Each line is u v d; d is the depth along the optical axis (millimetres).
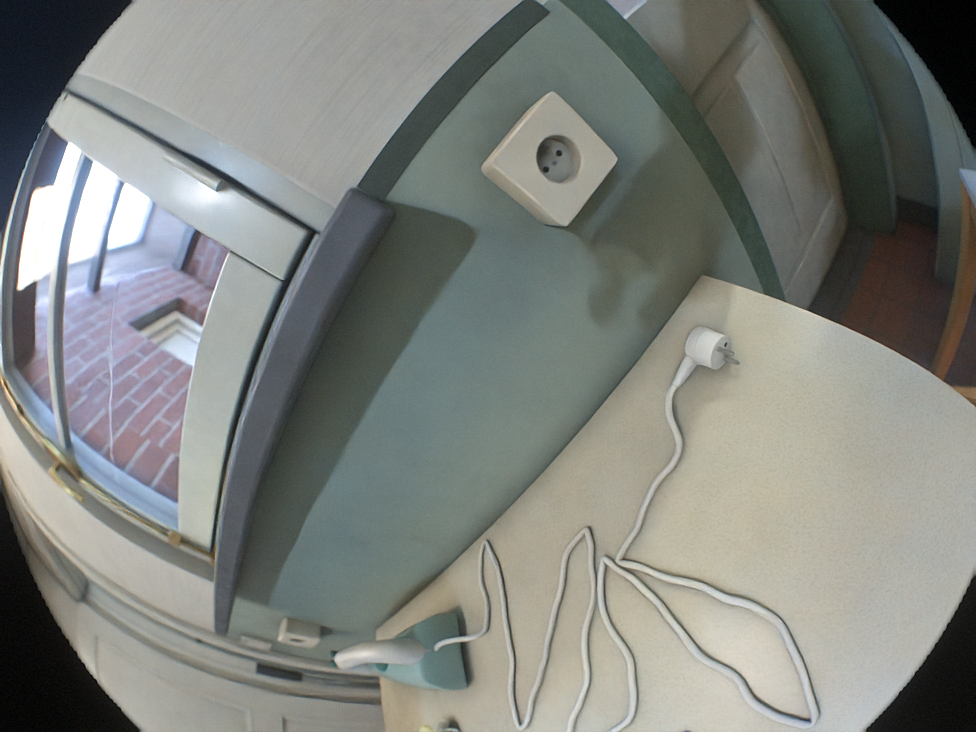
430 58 180
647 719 145
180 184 174
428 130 208
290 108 167
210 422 278
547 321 314
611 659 206
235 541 219
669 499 257
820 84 400
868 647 56
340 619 478
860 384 155
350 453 316
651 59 214
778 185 578
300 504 327
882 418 130
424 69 183
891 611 58
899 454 109
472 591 388
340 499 340
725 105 445
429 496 376
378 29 156
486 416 344
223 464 308
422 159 218
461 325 290
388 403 303
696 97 435
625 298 329
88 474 222
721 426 250
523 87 209
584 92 221
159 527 305
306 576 392
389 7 147
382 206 153
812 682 75
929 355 394
